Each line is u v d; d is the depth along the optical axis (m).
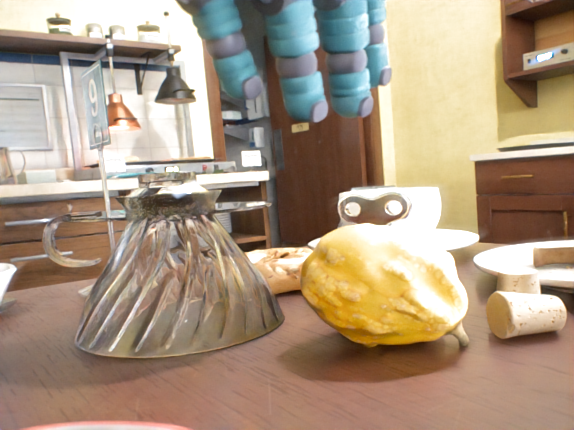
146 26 2.322
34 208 1.630
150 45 2.253
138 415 0.194
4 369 0.256
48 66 2.248
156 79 2.513
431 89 3.114
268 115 4.370
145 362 0.253
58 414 0.199
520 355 0.230
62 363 0.259
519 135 2.707
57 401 0.212
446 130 3.067
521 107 2.678
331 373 0.223
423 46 3.119
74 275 1.704
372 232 0.240
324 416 0.183
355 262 0.231
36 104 2.225
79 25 2.315
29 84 2.198
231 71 0.168
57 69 2.269
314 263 0.243
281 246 4.447
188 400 0.205
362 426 0.174
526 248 0.426
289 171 3.981
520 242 2.249
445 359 0.231
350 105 0.191
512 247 0.426
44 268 1.653
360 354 0.244
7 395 0.222
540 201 2.145
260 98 4.376
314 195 3.772
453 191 3.084
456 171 3.049
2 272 0.265
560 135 2.538
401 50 3.257
